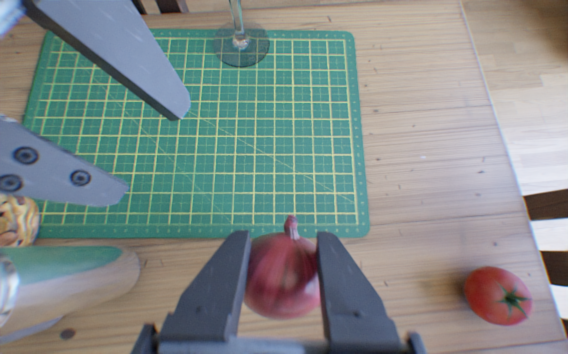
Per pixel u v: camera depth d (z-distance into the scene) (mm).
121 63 127
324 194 321
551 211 376
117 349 279
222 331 131
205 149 333
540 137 1177
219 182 322
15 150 109
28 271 164
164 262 302
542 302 297
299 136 339
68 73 356
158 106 148
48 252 190
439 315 292
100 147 331
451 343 286
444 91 362
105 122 340
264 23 385
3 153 107
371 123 348
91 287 216
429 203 323
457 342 286
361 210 317
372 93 359
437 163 336
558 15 1345
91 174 125
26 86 354
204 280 164
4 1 105
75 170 121
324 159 332
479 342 286
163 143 334
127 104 346
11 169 109
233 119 343
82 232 305
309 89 356
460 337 287
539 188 1119
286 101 351
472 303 271
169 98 141
